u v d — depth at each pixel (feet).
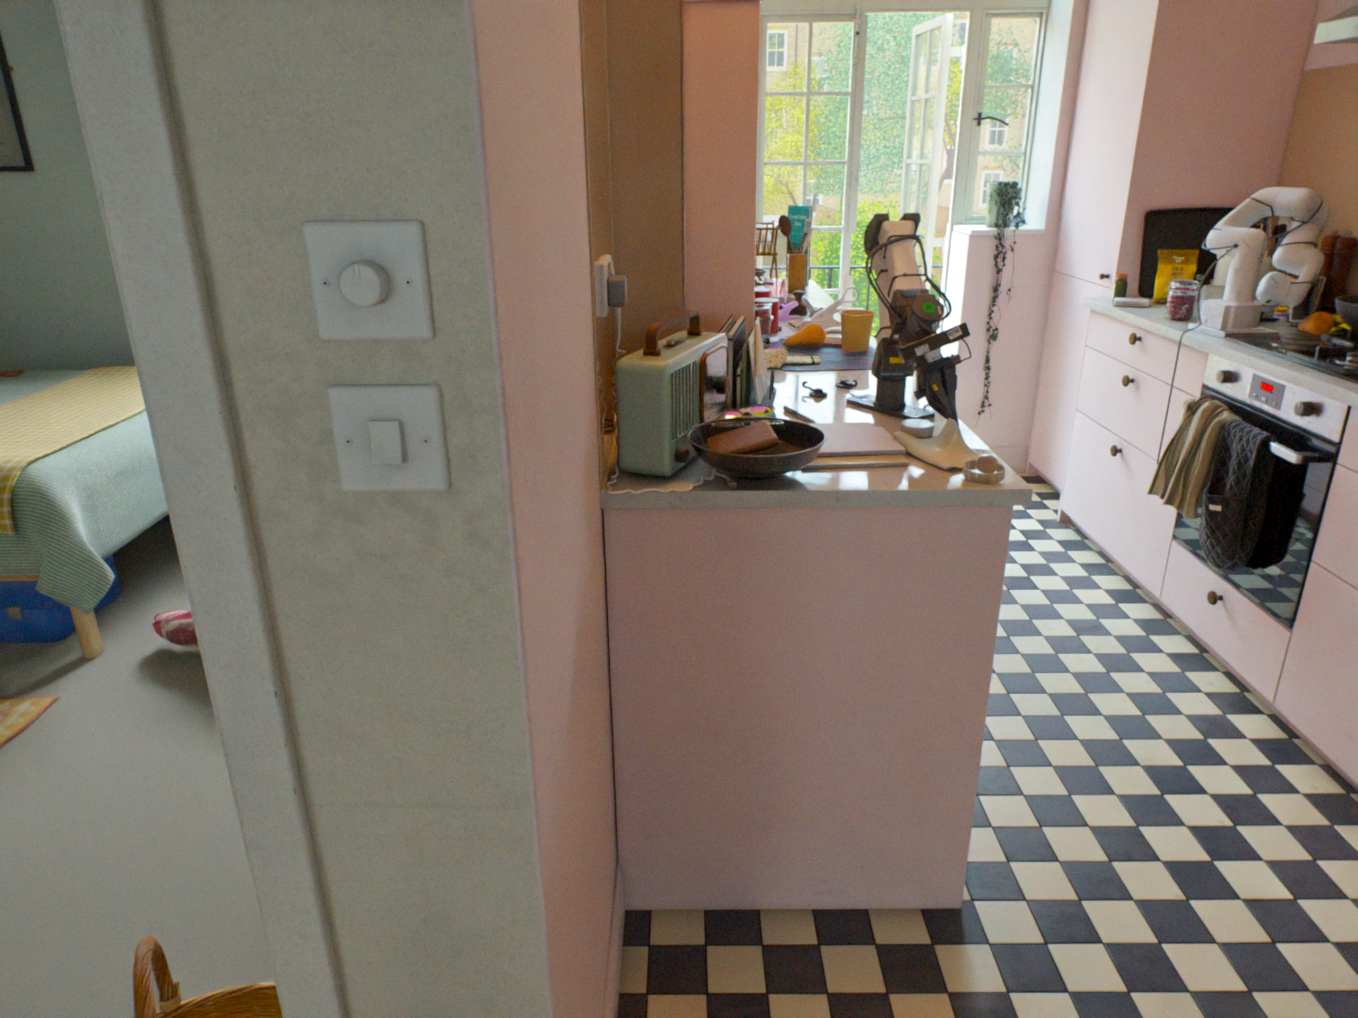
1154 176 10.752
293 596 2.511
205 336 2.203
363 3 1.992
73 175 12.670
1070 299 12.458
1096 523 11.123
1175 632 9.416
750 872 5.904
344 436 2.318
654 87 5.441
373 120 2.077
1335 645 7.050
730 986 5.462
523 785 2.734
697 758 5.589
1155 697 8.302
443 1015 3.073
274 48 2.025
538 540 2.840
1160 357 9.600
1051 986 5.441
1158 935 5.784
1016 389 13.696
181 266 2.140
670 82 5.431
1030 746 7.637
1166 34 10.216
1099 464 11.030
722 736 5.531
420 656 2.577
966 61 12.880
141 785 7.279
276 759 2.637
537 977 3.010
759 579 5.153
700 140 6.580
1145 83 10.397
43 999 5.427
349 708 2.640
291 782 2.668
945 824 5.760
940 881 5.924
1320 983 5.439
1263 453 7.741
